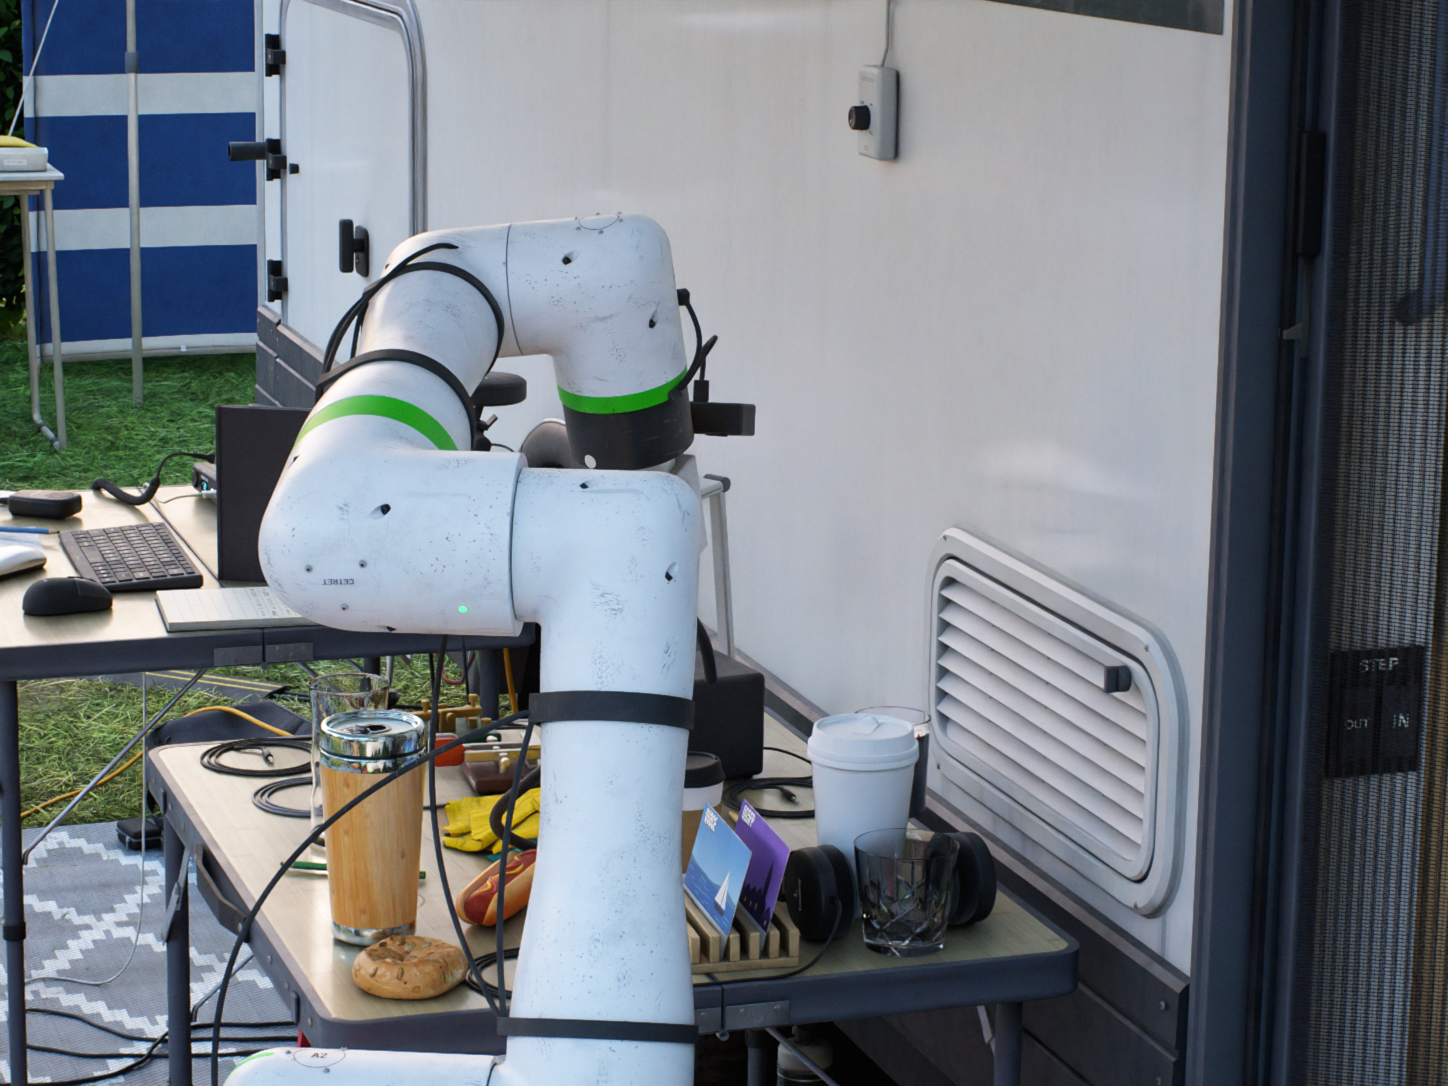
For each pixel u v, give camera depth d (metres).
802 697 3.633
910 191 3.285
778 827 3.188
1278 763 2.730
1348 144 2.619
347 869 2.836
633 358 2.783
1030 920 2.944
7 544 4.258
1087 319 2.931
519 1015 2.351
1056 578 3.012
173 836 3.367
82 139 9.162
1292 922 2.742
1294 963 2.750
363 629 2.424
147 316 9.306
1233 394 2.669
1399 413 2.557
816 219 3.524
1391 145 2.547
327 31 5.505
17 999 3.909
